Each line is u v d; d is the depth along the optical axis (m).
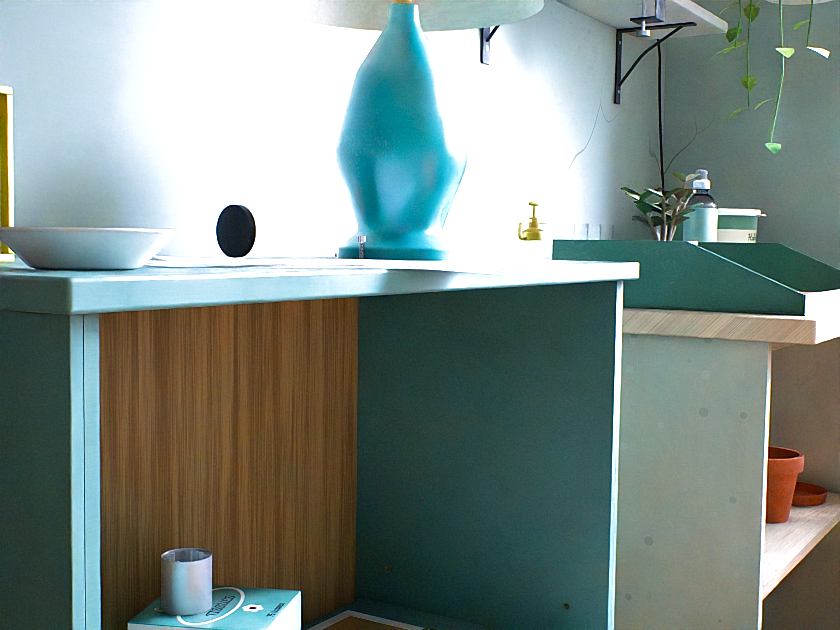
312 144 1.335
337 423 1.339
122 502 1.047
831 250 2.210
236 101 1.215
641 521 1.532
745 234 2.082
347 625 1.235
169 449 1.097
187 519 1.124
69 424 0.558
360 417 1.372
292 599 1.024
